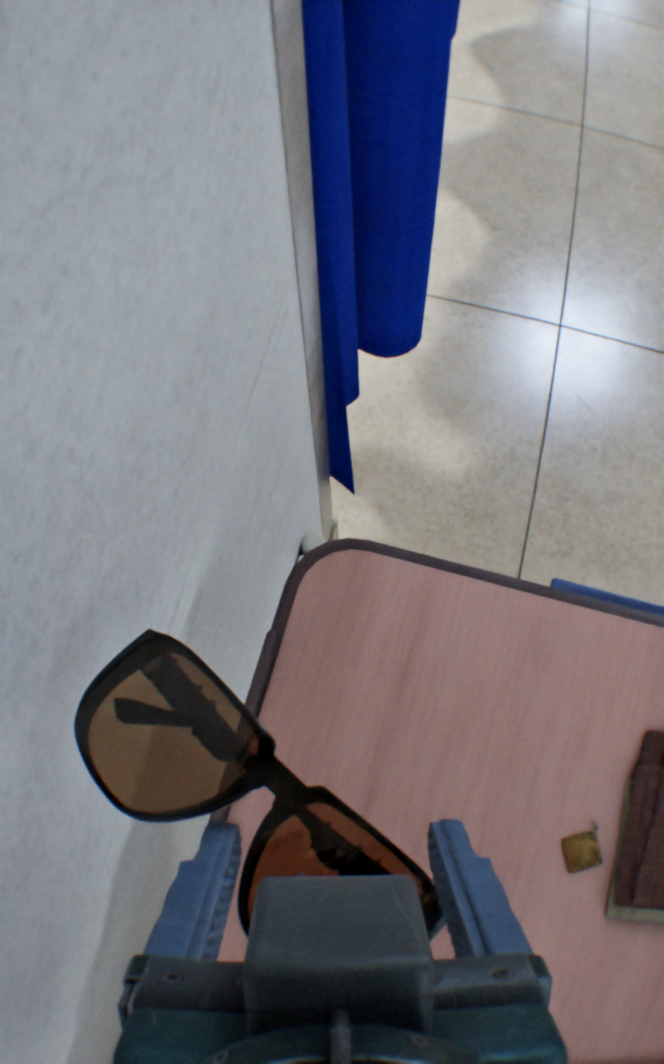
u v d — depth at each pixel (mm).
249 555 626
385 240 895
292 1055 103
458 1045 118
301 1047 104
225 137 329
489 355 1375
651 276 1434
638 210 1493
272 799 419
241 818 415
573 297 1416
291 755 426
